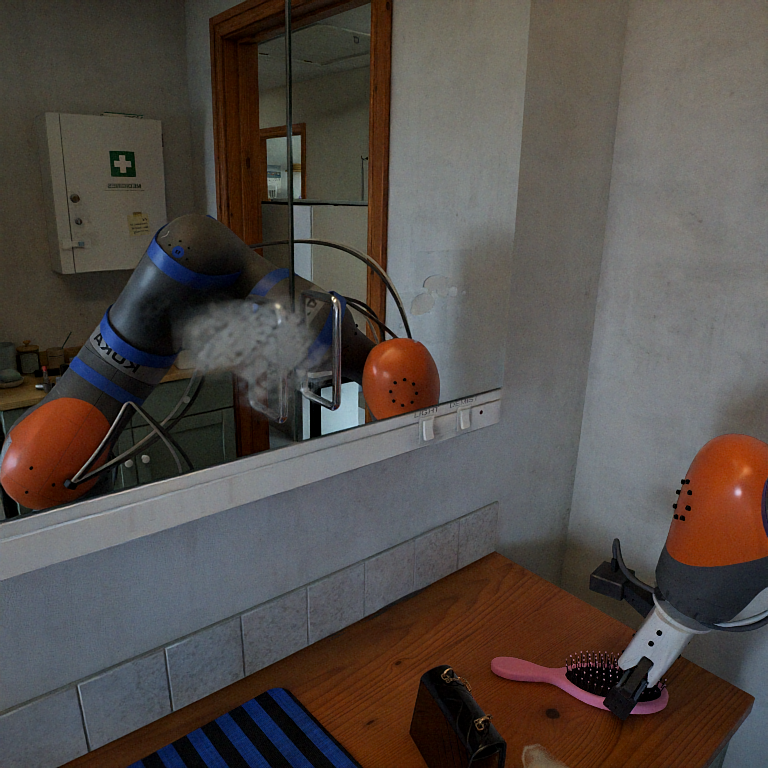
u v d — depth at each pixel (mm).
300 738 706
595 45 957
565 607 955
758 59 856
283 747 693
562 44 906
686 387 1032
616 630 903
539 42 874
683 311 1013
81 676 656
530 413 1085
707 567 611
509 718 744
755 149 883
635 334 1088
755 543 571
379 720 738
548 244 1001
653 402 1084
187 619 729
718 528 588
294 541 807
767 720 1009
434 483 962
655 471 1103
